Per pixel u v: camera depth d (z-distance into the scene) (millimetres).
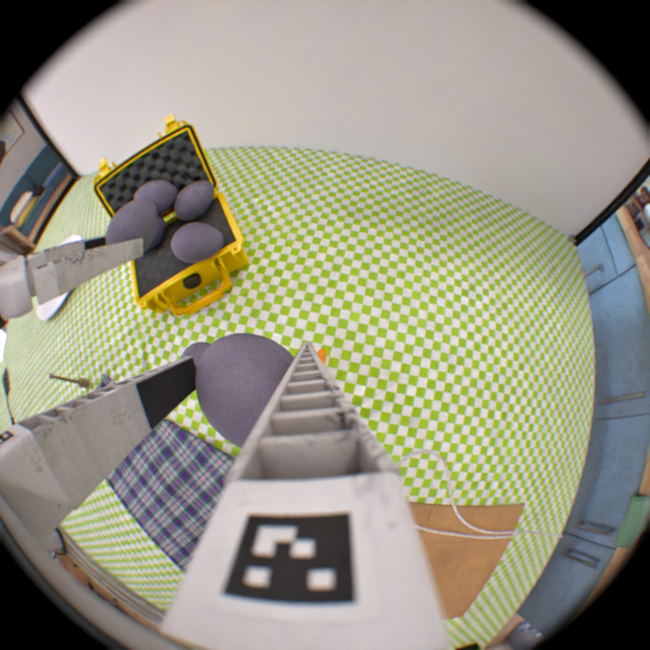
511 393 346
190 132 290
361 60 264
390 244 425
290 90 354
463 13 97
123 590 198
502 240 432
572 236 426
